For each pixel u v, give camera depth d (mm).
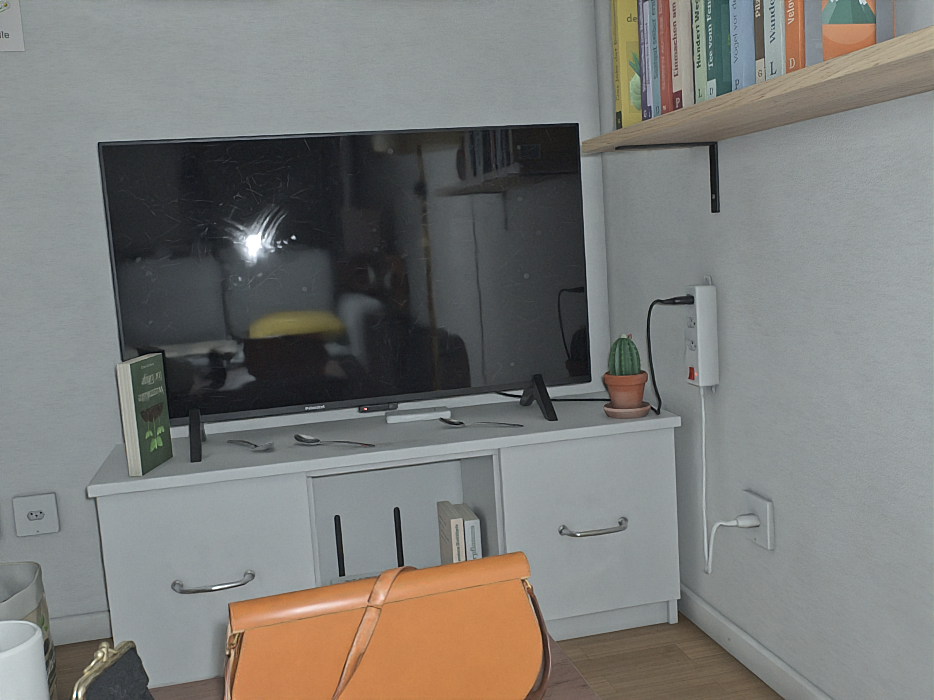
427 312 1885
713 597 1837
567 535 1794
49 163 1918
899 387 1242
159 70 1949
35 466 1975
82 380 1978
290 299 1819
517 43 2119
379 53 2050
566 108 2163
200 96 1973
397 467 2064
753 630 1692
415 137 1842
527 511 1794
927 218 1162
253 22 1982
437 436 1797
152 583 1643
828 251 1367
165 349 1774
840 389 1370
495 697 770
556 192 1921
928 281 1170
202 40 1962
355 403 1871
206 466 1675
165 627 1656
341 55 2032
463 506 1981
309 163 1799
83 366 1976
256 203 1784
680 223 1826
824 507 1438
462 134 1863
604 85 2135
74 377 1974
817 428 1437
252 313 1804
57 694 1786
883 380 1273
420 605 745
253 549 1678
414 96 2078
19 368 1947
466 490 2056
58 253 1941
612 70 2082
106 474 1664
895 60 883
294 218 1804
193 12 1952
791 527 1535
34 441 1969
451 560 1885
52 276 1943
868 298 1288
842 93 1101
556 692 818
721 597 1803
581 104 2170
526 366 1946
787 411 1515
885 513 1295
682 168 1796
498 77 2118
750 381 1621
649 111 1477
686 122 1307
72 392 1976
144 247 1745
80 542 2013
